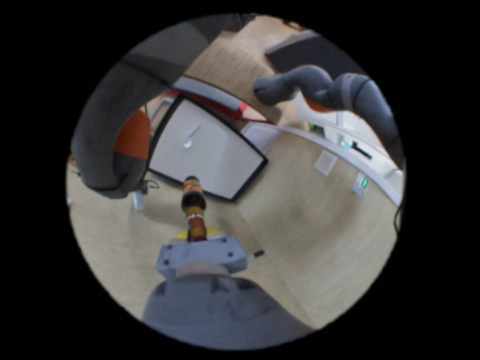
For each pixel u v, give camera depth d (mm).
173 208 416
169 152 424
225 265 73
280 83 268
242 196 913
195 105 345
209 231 137
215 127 459
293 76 188
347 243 202
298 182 588
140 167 114
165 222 320
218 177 653
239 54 214
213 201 732
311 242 377
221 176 659
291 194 600
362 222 172
